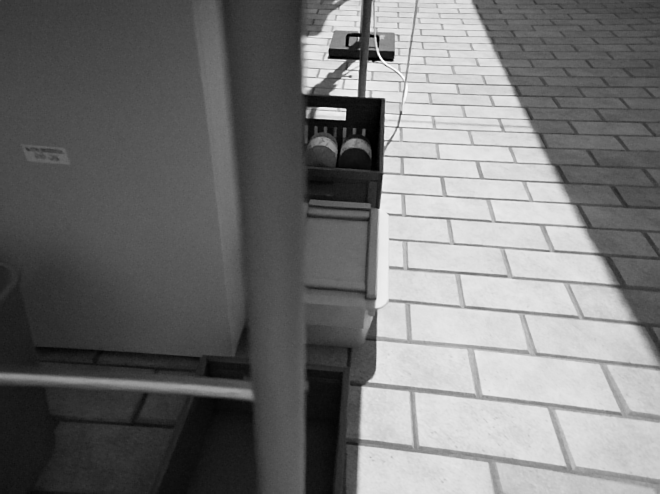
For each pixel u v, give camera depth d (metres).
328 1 2.962
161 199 0.701
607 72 2.055
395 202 1.298
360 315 0.815
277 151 0.175
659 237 1.197
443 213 1.261
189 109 0.626
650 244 1.184
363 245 0.945
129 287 0.794
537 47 2.313
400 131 1.645
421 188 1.357
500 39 2.411
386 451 0.759
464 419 0.804
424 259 1.115
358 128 1.429
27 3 0.581
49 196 0.715
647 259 1.133
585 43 2.346
